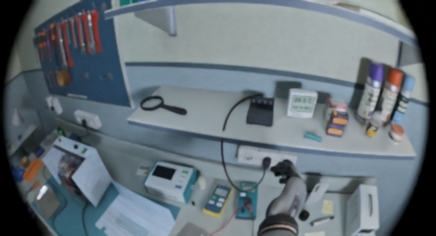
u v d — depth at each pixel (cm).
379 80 42.2
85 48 76.8
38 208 63.3
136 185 90.9
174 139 93.0
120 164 102.7
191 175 87.0
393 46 41.2
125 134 103.8
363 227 46.6
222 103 64.4
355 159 70.0
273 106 58.2
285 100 64.8
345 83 55.7
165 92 72.4
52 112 129.4
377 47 44.5
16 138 119.4
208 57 66.1
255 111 54.5
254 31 56.9
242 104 63.5
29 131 132.4
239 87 69.0
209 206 78.3
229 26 58.2
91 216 70.5
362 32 44.5
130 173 97.5
